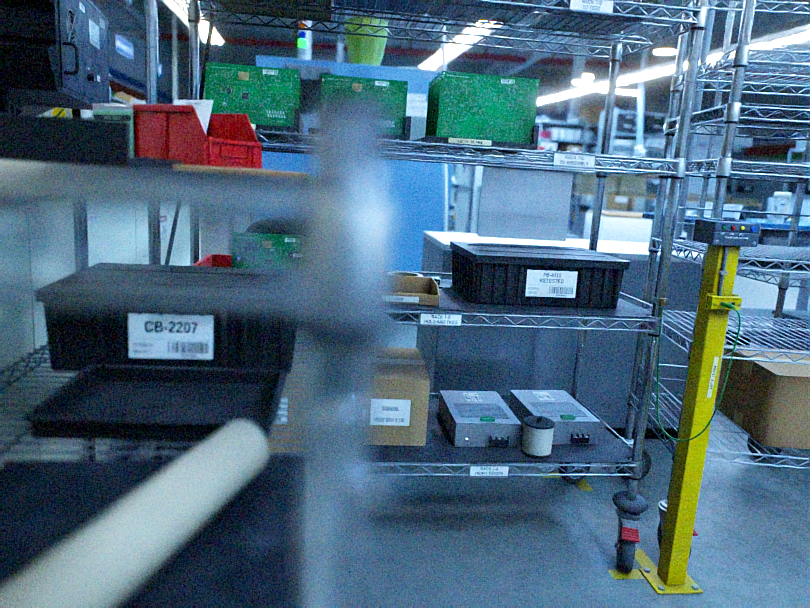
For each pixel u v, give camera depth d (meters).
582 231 13.711
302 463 0.225
